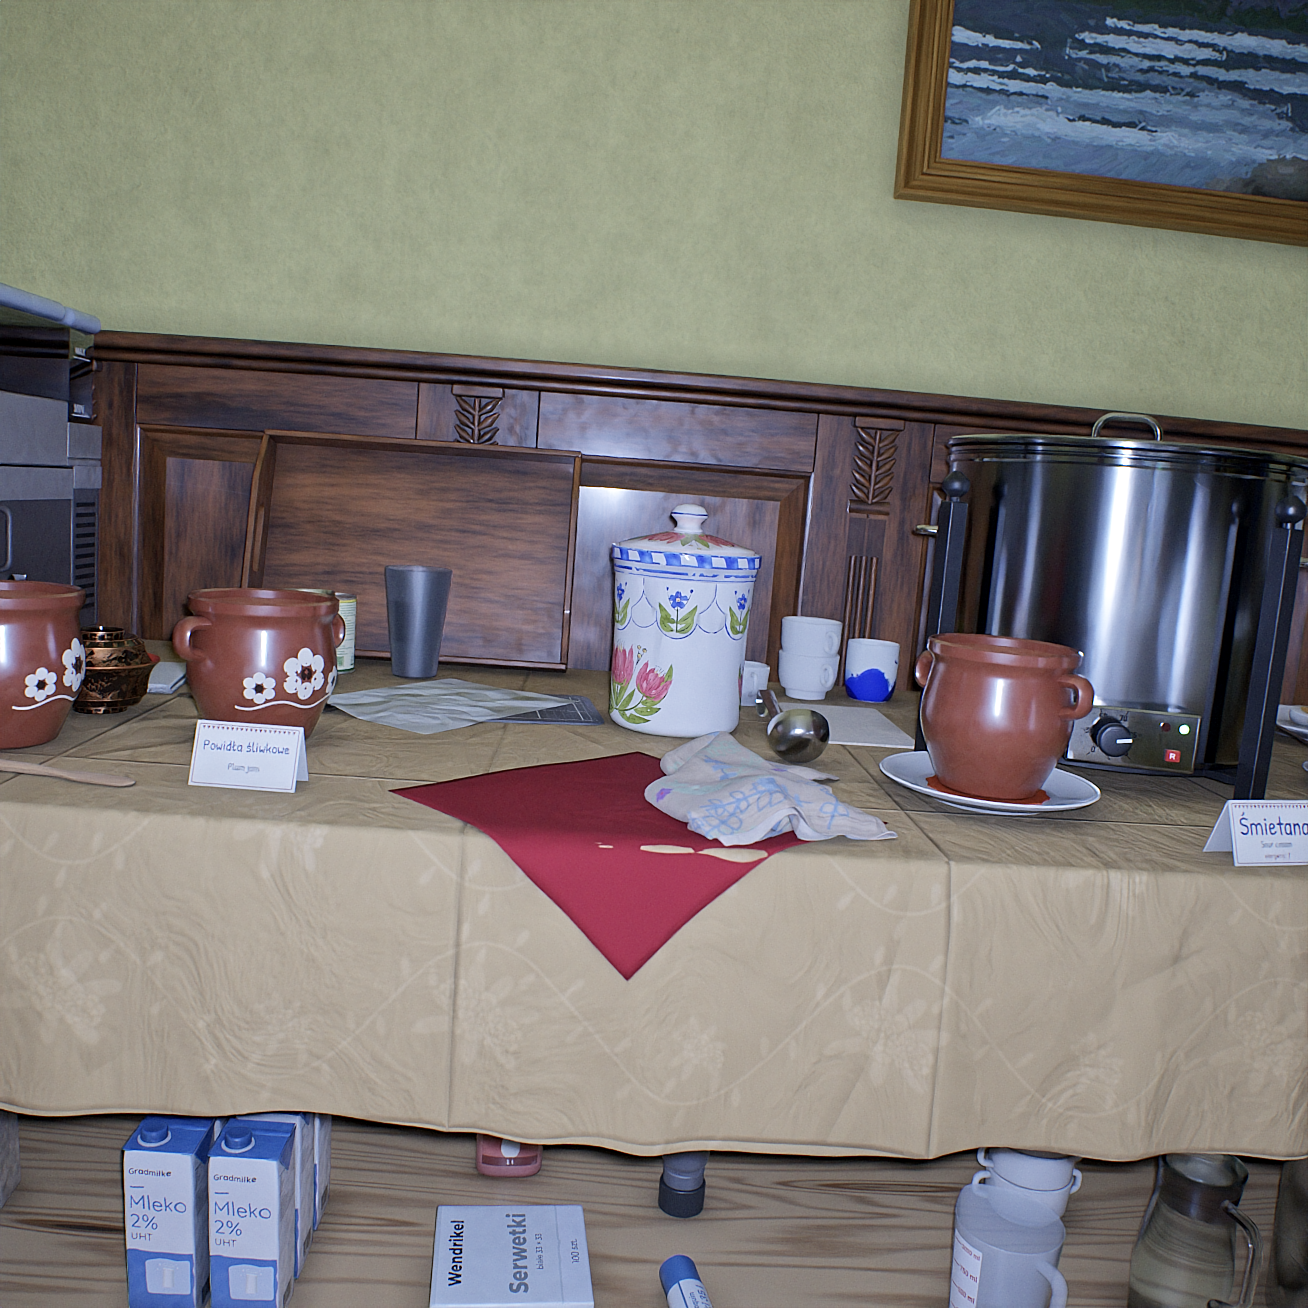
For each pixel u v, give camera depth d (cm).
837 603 174.4
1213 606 113.5
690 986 87.3
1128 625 114.3
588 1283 114.1
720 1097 88.3
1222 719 115.9
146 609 170.6
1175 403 175.2
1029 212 169.3
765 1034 87.7
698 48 164.4
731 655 127.2
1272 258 172.5
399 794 95.4
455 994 86.3
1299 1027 89.9
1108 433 171.0
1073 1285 128.5
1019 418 170.8
